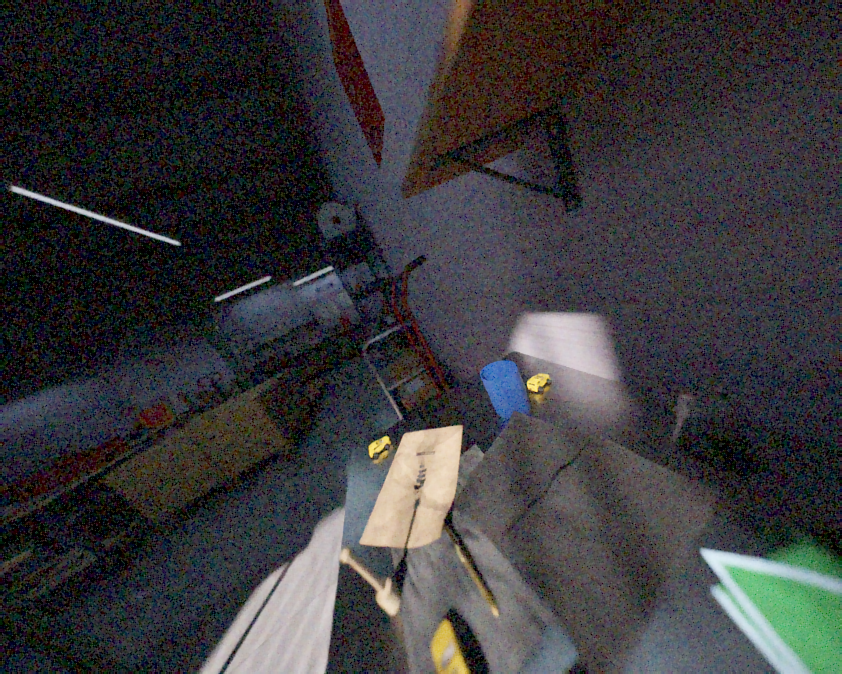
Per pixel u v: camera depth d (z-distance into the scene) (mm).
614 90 261
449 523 317
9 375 4465
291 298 5380
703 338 294
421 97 546
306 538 1248
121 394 4834
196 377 6782
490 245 574
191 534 1820
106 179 2859
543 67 220
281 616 978
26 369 4494
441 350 1773
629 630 195
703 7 208
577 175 325
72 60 2018
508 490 313
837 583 172
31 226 3033
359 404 2605
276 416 2228
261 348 5355
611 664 186
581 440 340
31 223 3030
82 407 4730
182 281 4814
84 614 1644
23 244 3342
